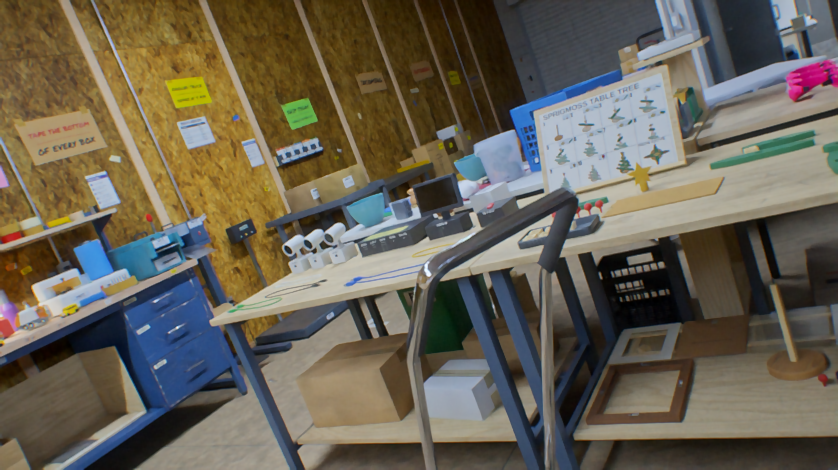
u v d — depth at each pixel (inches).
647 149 74.19
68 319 116.52
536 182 90.35
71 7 163.92
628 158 75.45
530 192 91.93
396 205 104.78
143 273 135.71
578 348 91.51
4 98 146.28
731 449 67.20
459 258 31.14
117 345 132.99
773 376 64.37
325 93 244.13
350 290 73.61
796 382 62.14
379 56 281.08
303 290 84.75
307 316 188.07
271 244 204.96
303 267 100.02
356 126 256.19
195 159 187.16
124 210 165.13
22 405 127.54
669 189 63.05
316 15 249.65
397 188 271.18
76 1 166.22
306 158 227.43
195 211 183.34
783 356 65.67
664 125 73.36
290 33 234.46
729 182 57.92
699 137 76.97
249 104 209.82
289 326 184.16
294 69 232.11
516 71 412.36
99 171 161.69
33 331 114.35
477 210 88.00
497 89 380.92
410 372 36.55
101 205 160.06
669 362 73.62
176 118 184.62
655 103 74.38
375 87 273.01
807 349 65.28
